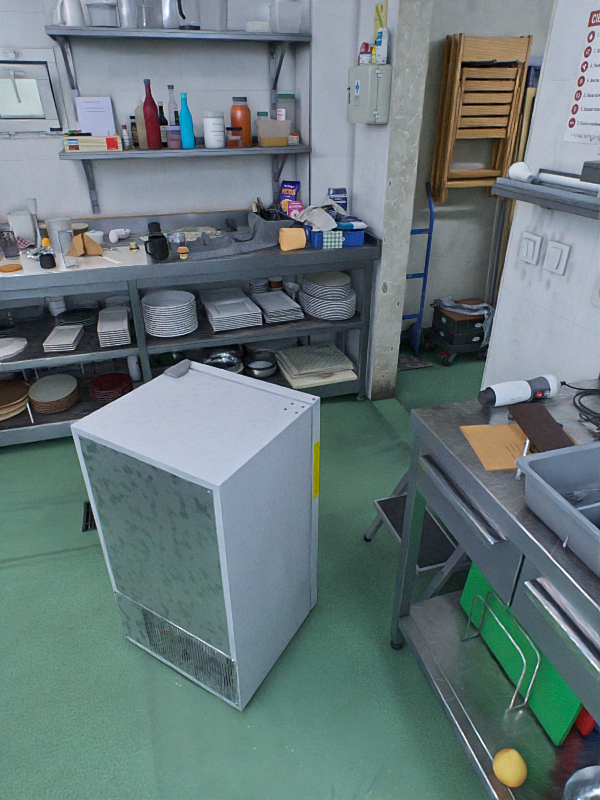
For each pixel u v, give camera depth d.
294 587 1.655
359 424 2.936
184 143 2.608
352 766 1.430
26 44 2.485
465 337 3.493
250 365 3.125
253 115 2.906
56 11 2.460
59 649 1.737
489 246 3.735
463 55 2.913
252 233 2.816
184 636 1.519
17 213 2.768
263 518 1.348
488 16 3.013
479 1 2.962
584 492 1.009
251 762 1.439
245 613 1.397
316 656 1.713
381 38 2.281
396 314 2.921
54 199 2.821
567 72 1.441
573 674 0.896
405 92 2.380
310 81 2.659
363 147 2.750
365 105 2.412
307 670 1.671
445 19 2.956
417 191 3.387
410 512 1.439
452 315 3.465
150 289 3.193
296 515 1.526
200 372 1.613
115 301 3.038
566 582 0.862
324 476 2.531
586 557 0.860
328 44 2.606
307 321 2.909
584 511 0.872
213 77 2.766
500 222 3.509
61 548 2.128
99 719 1.540
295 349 3.291
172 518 1.279
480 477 1.080
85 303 3.052
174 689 1.618
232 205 3.099
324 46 2.605
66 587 1.958
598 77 1.349
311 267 2.669
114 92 2.673
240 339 2.740
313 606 1.859
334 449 2.727
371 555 2.092
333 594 1.927
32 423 2.659
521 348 1.788
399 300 2.887
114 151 2.513
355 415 3.020
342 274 3.021
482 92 3.208
